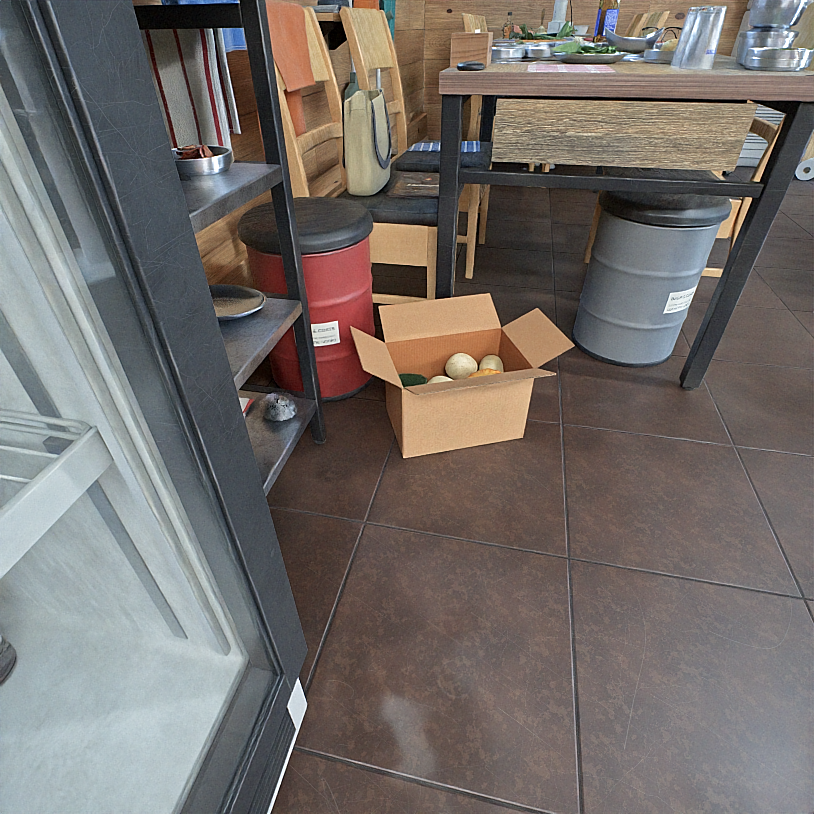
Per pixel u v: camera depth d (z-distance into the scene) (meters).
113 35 0.208
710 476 1.083
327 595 0.866
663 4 3.193
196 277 0.285
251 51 0.703
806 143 0.953
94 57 0.200
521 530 0.973
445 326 1.191
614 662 0.770
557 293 1.819
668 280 1.259
